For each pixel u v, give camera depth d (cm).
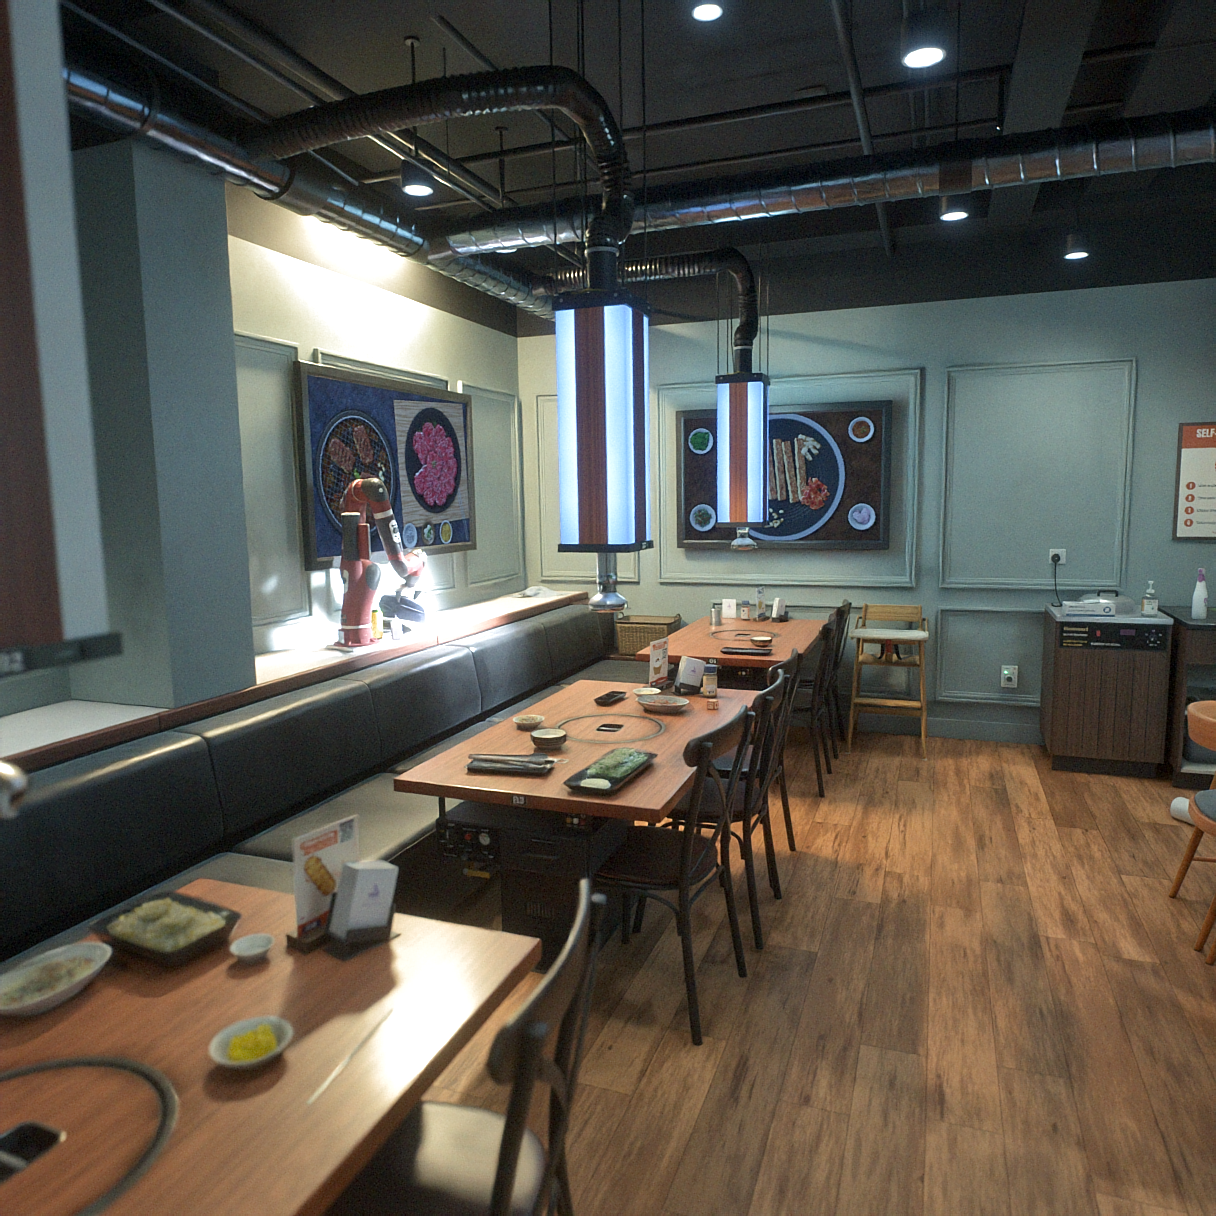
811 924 318.1
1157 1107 220.0
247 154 284.3
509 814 266.2
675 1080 234.3
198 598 301.0
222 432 309.0
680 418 583.6
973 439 530.0
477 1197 138.4
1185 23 290.6
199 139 267.2
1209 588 495.7
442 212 529.7
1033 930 310.4
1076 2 257.7
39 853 223.3
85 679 306.0
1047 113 334.6
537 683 498.7
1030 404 516.9
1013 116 337.0
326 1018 139.6
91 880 235.7
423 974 152.2
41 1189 105.2
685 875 247.9
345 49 336.8
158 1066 128.1
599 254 288.6
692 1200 194.0
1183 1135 210.2
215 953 160.3
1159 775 474.5
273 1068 127.4
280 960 157.5
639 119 405.2
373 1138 115.3
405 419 487.0
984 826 407.6
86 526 106.3
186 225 291.6
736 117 360.1
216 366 305.6
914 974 283.7
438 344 529.7
